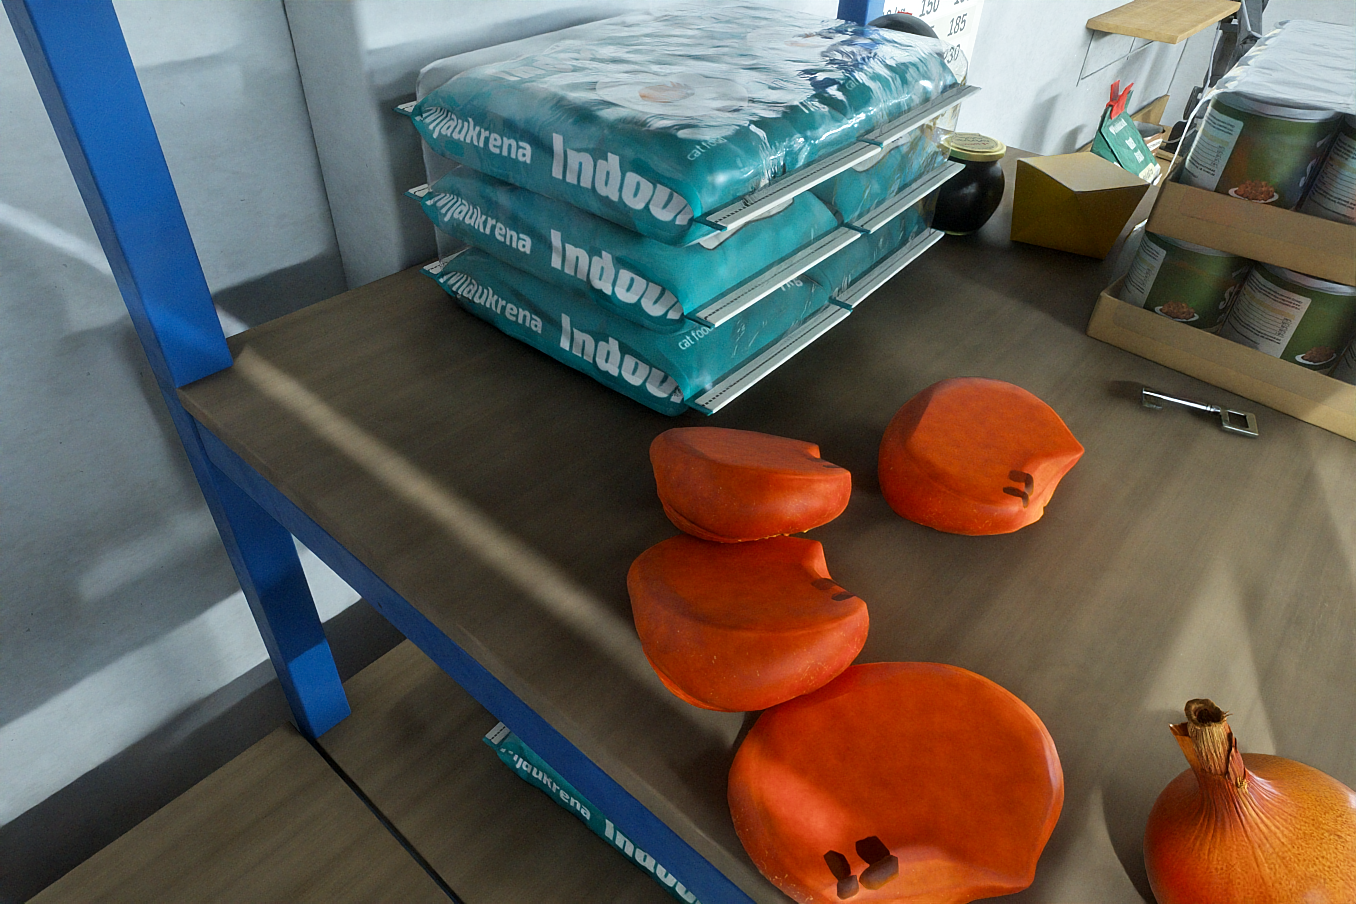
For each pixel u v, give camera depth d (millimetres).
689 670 339
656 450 448
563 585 439
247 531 652
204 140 659
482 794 775
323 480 496
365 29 609
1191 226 567
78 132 459
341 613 993
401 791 775
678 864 375
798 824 303
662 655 350
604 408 560
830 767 320
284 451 515
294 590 713
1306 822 271
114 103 466
